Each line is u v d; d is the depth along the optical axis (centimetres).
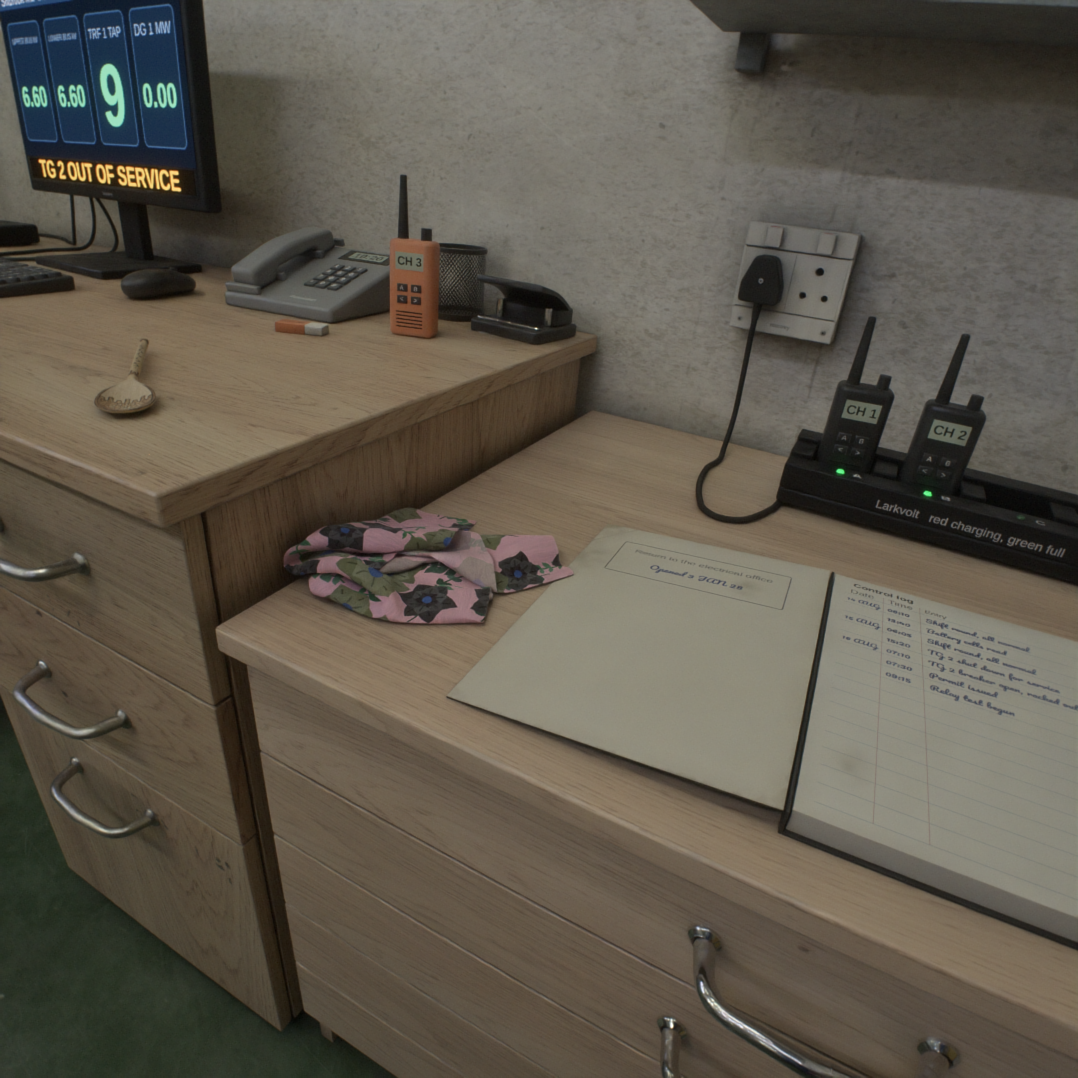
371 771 48.2
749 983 38.6
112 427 51.0
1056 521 66.7
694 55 79.4
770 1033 34.0
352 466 59.4
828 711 43.4
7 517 57.8
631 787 38.9
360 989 64.2
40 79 109.6
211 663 51.5
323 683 44.6
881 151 74.7
